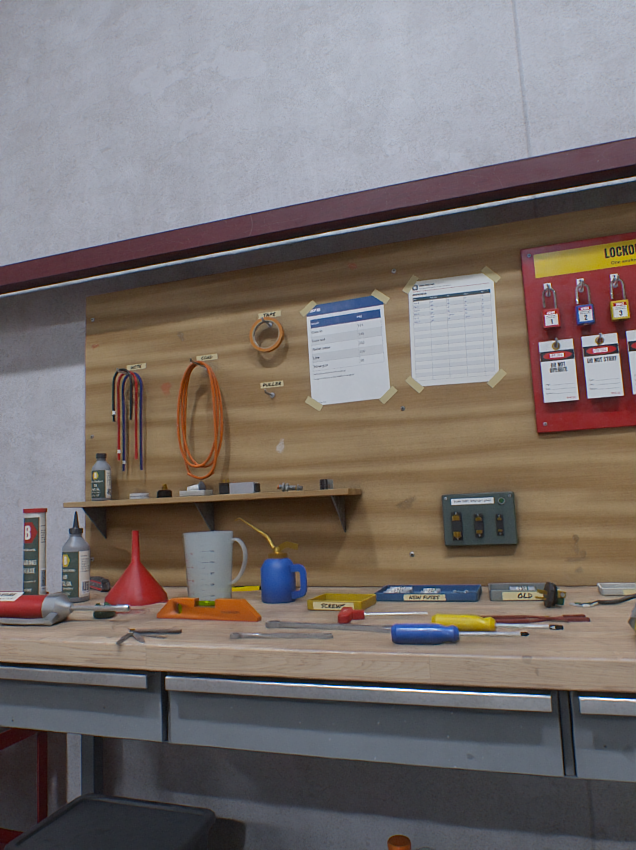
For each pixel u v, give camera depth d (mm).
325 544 1637
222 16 2006
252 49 1954
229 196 1921
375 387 1640
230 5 2001
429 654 873
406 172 1743
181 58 2040
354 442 1642
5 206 2220
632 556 1402
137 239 1771
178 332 1854
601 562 1422
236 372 1777
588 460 1454
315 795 1634
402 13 1801
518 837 1468
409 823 1551
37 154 2198
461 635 925
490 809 1495
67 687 1091
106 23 2163
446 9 1758
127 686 1021
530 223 1557
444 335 1596
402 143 1757
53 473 2021
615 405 1437
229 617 1197
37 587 1576
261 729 969
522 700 828
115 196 2064
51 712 1096
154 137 2039
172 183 1995
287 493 1549
